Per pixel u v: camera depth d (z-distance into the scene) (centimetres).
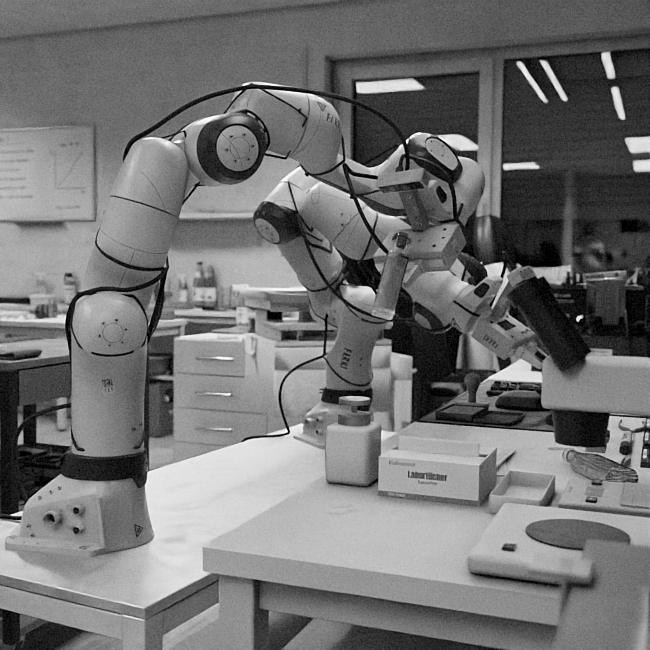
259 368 304.3
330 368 209.3
